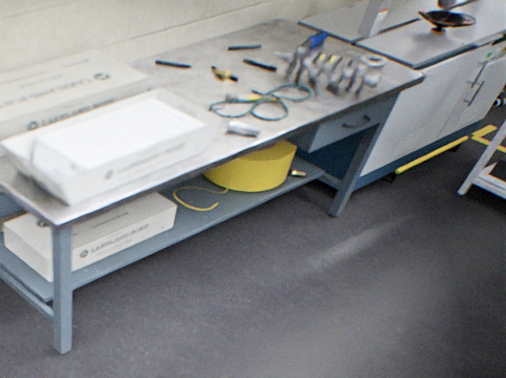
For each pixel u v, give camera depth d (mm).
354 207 3190
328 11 2907
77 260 2454
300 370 2460
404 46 2667
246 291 2755
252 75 2453
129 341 2541
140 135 1933
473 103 3224
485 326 2645
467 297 2762
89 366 2448
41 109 1980
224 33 2722
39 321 2604
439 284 2815
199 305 2689
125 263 2544
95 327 2589
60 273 2069
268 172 2795
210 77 2433
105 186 1882
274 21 2814
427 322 2653
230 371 2448
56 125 1951
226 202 2826
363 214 3152
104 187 1883
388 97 2503
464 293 2779
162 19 2461
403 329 2622
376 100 2401
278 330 2601
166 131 1952
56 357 2475
